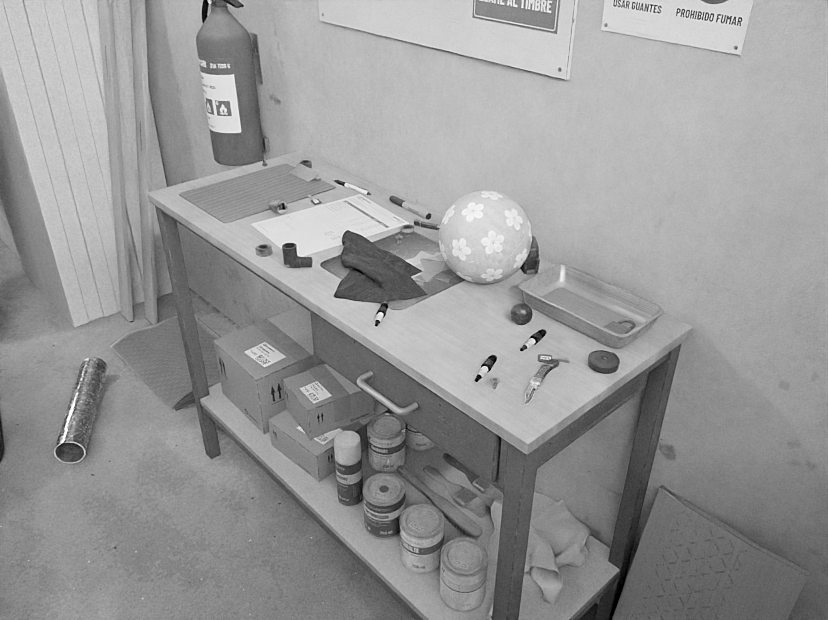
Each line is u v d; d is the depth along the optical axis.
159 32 2.486
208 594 1.840
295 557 1.939
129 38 2.592
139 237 2.910
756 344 1.234
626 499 1.524
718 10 1.080
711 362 1.314
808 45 1.010
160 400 2.498
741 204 1.165
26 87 2.431
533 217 1.509
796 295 1.151
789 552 1.337
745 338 1.246
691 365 1.349
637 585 1.570
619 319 1.310
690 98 1.164
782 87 1.055
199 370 2.083
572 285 1.399
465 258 1.334
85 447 2.228
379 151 1.816
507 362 1.203
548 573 1.589
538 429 1.062
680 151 1.210
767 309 1.196
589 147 1.343
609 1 1.205
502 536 1.189
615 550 1.609
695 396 1.367
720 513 1.424
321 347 1.413
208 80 2.003
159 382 2.540
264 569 1.906
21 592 1.843
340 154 1.946
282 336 2.064
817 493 1.250
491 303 1.363
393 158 1.784
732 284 1.227
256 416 1.992
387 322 1.305
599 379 1.165
